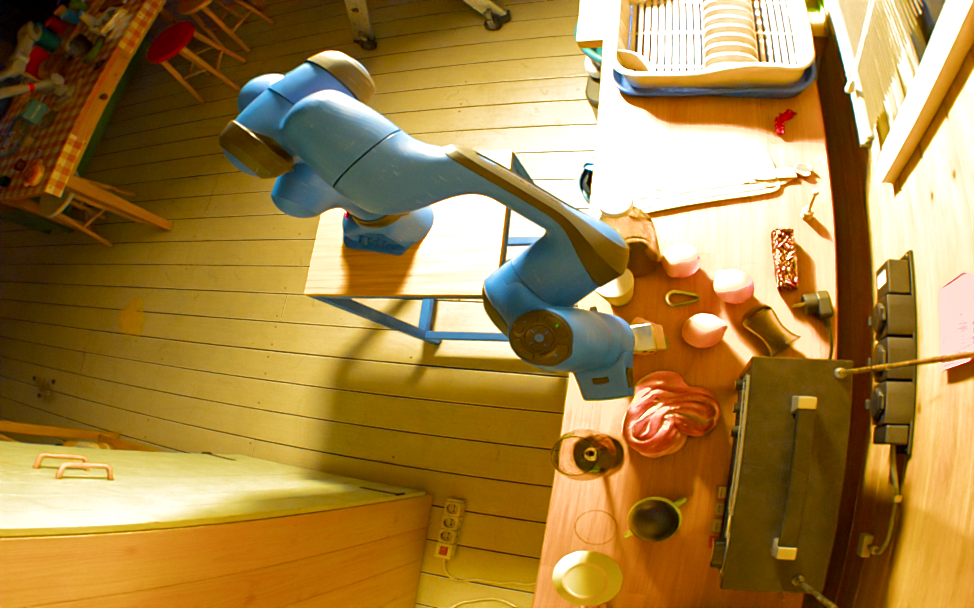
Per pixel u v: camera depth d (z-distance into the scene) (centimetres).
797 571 58.9
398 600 167.8
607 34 116.4
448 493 188.2
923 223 67.3
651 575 83.2
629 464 90.0
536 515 177.4
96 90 209.9
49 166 200.4
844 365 64.7
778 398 66.3
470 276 126.1
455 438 193.6
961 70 49.1
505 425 189.6
